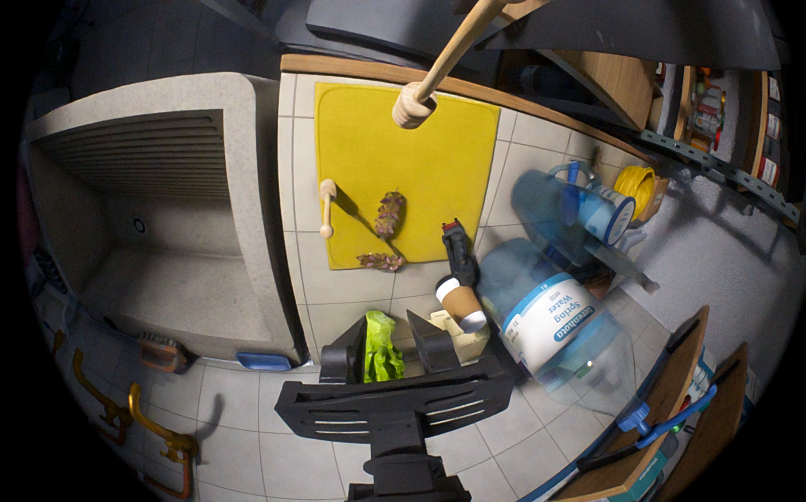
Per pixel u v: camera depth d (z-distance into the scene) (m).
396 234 0.344
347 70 0.233
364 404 0.093
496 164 0.353
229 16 0.333
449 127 0.301
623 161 0.503
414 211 0.337
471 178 0.346
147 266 0.361
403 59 0.909
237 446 0.180
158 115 0.176
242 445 0.188
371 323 0.360
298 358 0.408
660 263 0.666
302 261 0.313
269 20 0.756
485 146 0.331
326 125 0.251
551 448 0.260
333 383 0.113
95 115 0.103
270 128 0.290
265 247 0.285
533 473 0.209
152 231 0.405
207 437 0.160
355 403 0.093
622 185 0.495
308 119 0.242
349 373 0.129
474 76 1.037
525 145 0.357
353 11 0.683
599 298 0.595
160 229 0.416
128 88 0.127
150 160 0.244
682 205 0.590
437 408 0.101
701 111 0.369
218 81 0.186
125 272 0.296
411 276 0.393
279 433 0.251
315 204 0.286
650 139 0.489
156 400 0.149
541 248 0.499
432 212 0.349
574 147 0.402
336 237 0.314
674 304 0.550
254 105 0.214
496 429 0.331
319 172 0.270
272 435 0.240
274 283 0.312
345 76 0.245
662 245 0.670
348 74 0.236
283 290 0.366
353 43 0.818
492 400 0.107
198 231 0.469
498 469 0.235
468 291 0.385
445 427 0.105
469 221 0.381
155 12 0.445
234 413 0.246
